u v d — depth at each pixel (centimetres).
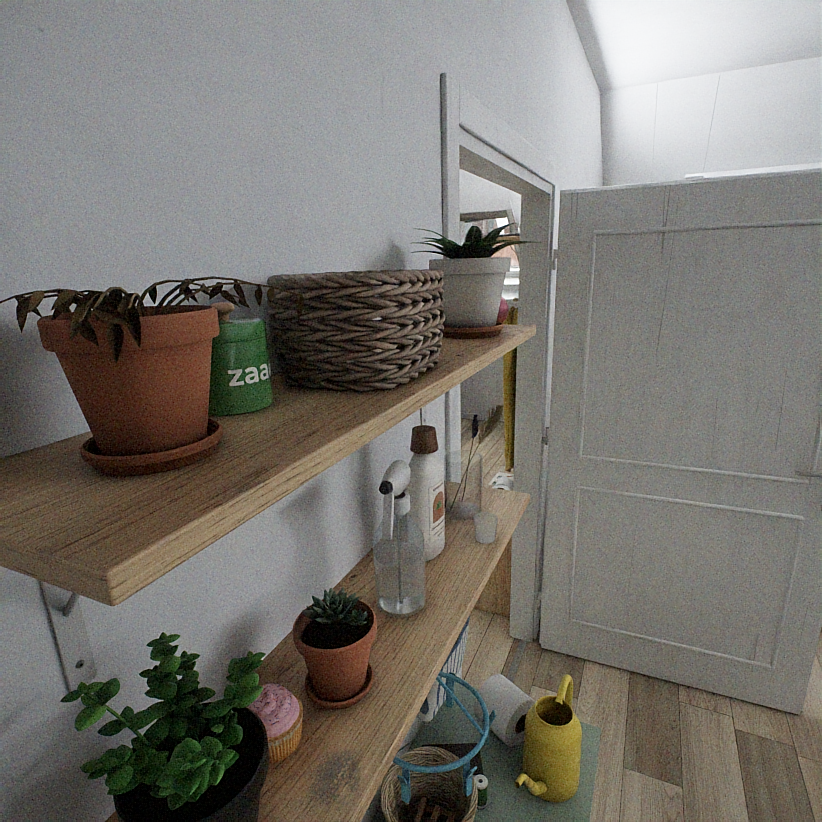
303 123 61.1
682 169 329.1
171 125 45.1
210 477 30.8
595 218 189.1
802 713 209.0
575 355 205.0
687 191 175.6
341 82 67.3
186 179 47.0
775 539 193.6
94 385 29.5
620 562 220.5
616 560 220.9
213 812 37.3
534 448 225.3
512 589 249.8
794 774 184.9
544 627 244.2
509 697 110.1
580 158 254.0
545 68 170.0
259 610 61.9
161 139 44.3
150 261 44.4
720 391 187.8
